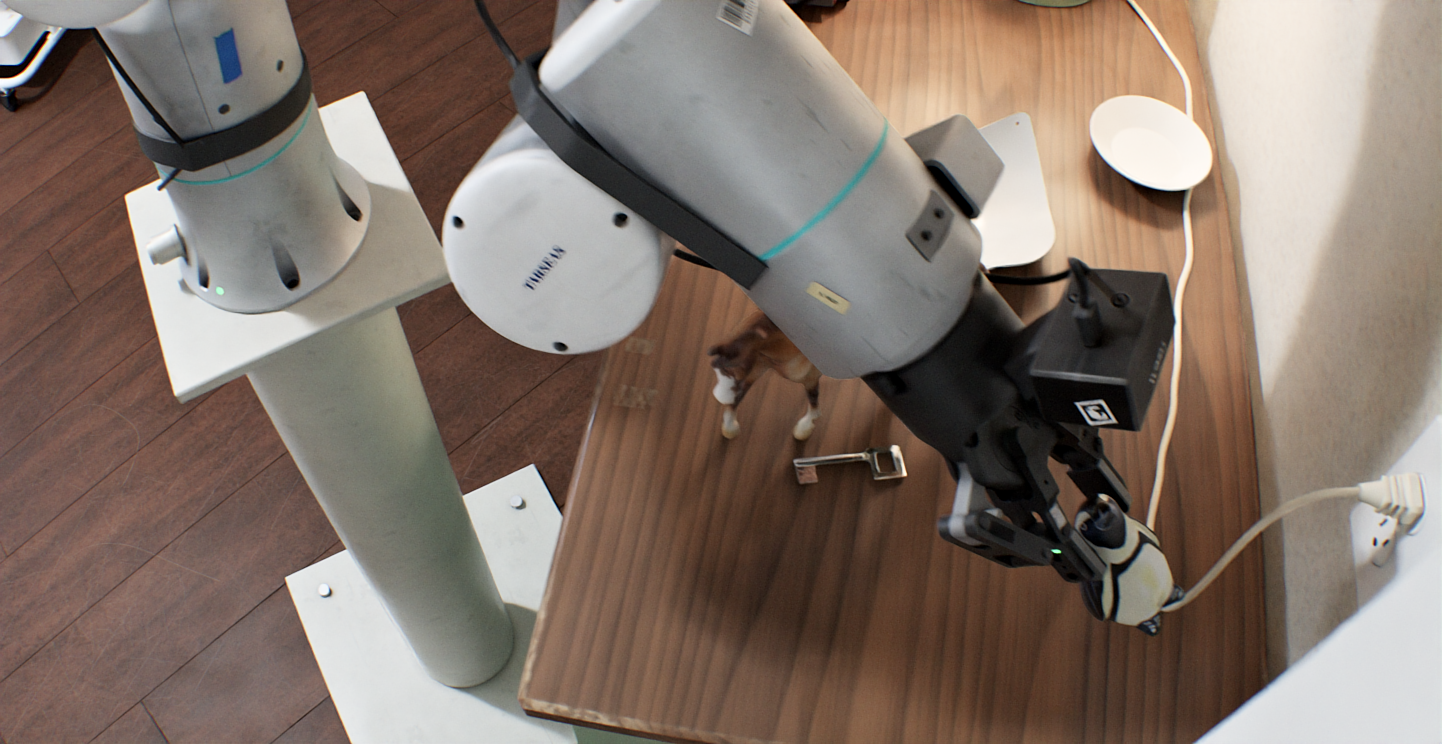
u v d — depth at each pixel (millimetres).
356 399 936
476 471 1722
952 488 744
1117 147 910
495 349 1844
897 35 991
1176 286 840
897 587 706
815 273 475
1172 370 797
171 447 1734
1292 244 777
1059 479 748
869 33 992
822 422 772
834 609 698
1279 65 826
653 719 658
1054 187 893
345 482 1028
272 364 868
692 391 784
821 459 748
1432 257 555
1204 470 751
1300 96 778
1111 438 765
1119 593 582
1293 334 758
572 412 1781
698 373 792
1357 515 604
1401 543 542
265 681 1525
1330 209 710
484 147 2093
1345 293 674
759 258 478
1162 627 688
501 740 1481
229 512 1673
